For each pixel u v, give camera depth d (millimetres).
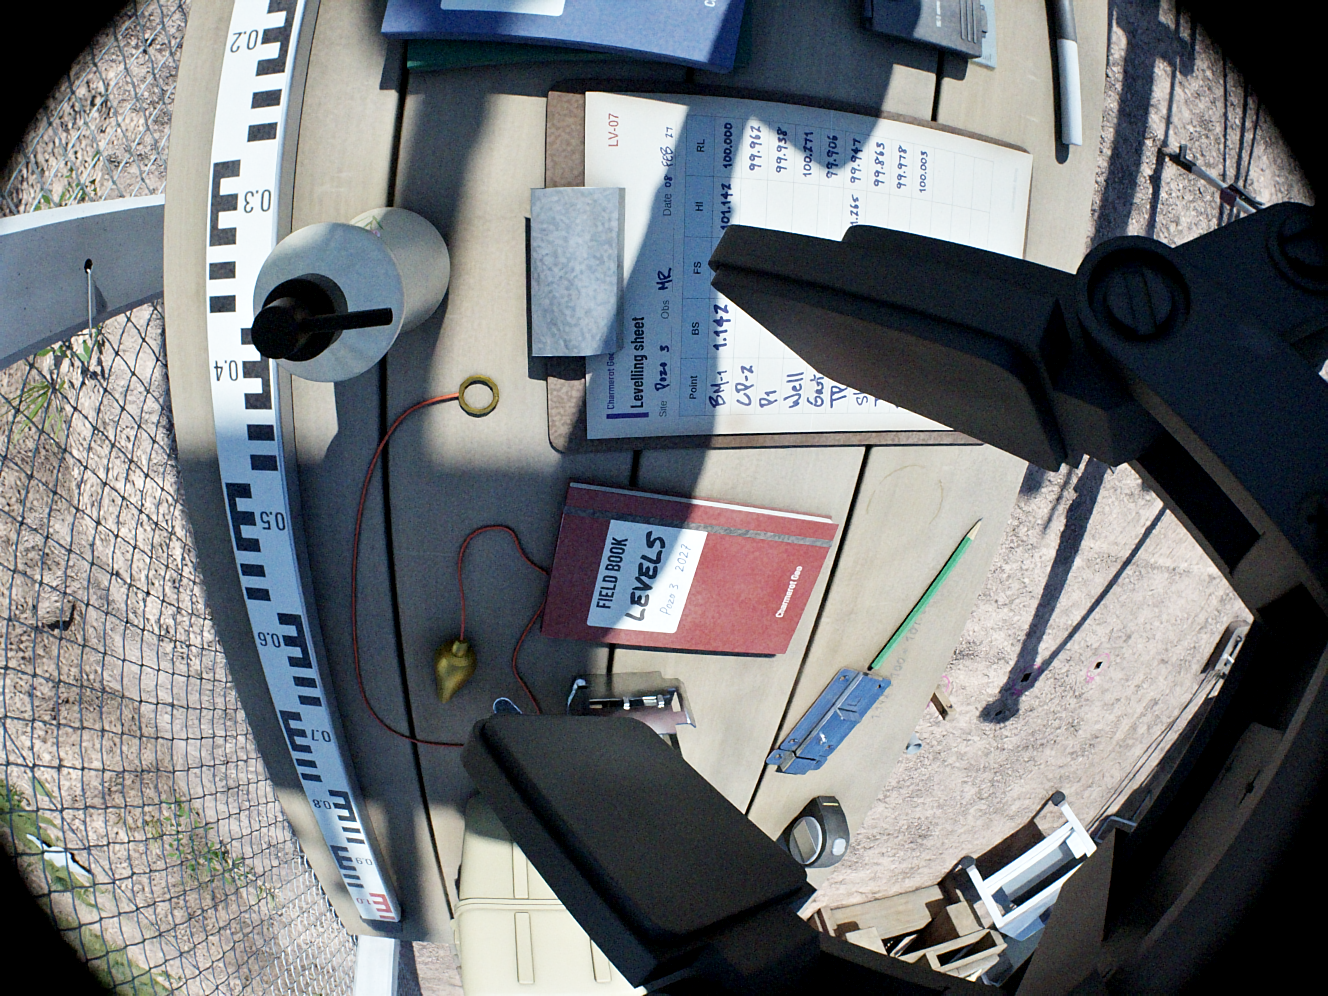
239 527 363
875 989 56
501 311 357
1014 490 476
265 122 257
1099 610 1757
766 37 299
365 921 605
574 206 317
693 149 324
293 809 530
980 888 2238
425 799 556
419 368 364
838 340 66
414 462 391
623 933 53
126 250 432
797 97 317
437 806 546
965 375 53
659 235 345
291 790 516
